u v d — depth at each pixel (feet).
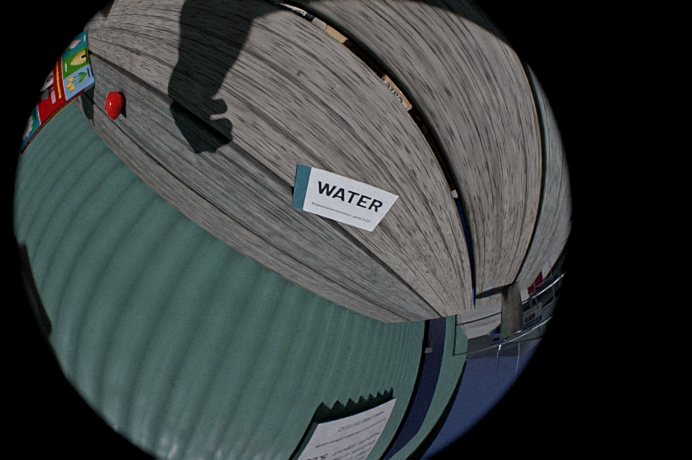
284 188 0.545
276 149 0.432
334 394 1.032
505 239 0.294
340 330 1.415
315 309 1.421
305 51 0.227
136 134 0.544
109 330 0.443
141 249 0.825
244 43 0.230
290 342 1.131
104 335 0.400
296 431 0.657
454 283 0.622
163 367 0.564
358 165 0.389
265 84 0.303
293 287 1.350
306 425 0.717
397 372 1.634
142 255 0.823
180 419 0.350
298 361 1.099
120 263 0.676
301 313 1.297
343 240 0.642
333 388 1.079
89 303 0.407
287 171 0.478
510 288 0.396
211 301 0.960
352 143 0.352
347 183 0.435
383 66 0.221
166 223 1.004
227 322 0.984
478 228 0.344
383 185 0.403
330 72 0.249
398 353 1.789
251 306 1.090
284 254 0.926
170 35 0.197
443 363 3.270
